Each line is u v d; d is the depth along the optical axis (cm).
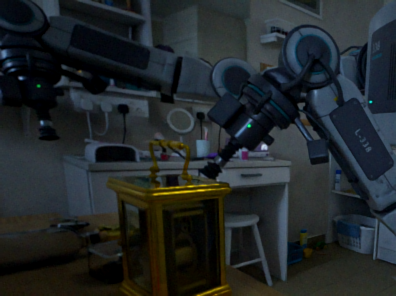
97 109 142.5
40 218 137.5
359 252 280.8
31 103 49.3
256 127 37.0
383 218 44.1
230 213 203.9
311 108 39.7
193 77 61.5
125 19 149.9
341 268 244.1
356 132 40.7
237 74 64.1
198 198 27.8
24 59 48.0
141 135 172.3
